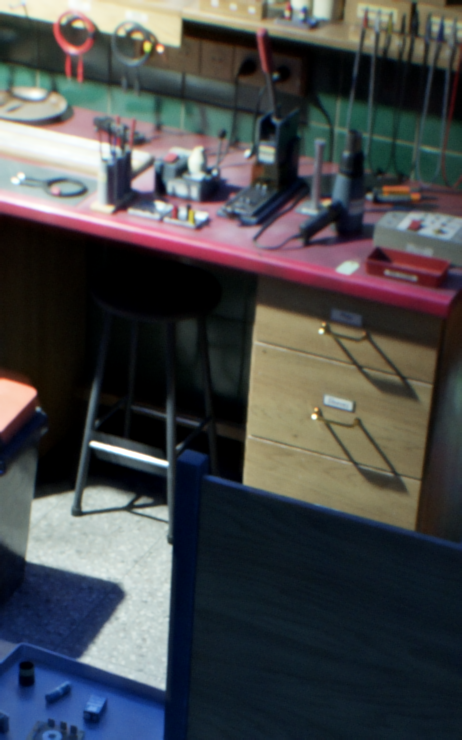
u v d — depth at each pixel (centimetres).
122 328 534.7
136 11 459.7
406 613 232.4
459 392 458.2
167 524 510.7
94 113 504.8
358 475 459.0
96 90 502.7
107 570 491.7
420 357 437.3
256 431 464.7
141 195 463.1
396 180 478.4
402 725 240.7
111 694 322.4
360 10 449.2
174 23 457.3
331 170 481.5
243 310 516.4
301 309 443.7
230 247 441.6
